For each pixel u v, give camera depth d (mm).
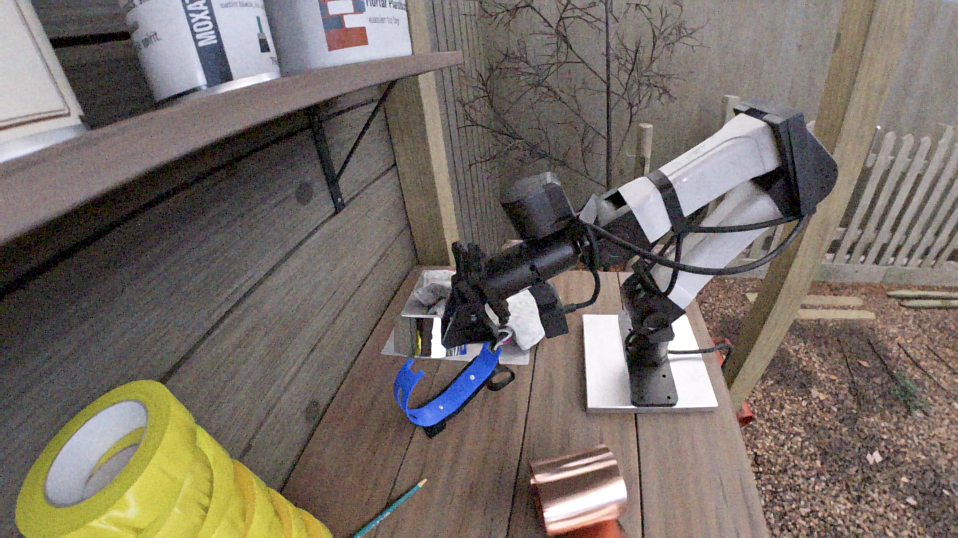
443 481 414
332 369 556
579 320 642
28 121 79
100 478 162
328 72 203
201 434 222
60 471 137
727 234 373
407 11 551
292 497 393
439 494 399
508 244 2610
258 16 188
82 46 172
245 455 361
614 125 1965
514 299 696
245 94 143
